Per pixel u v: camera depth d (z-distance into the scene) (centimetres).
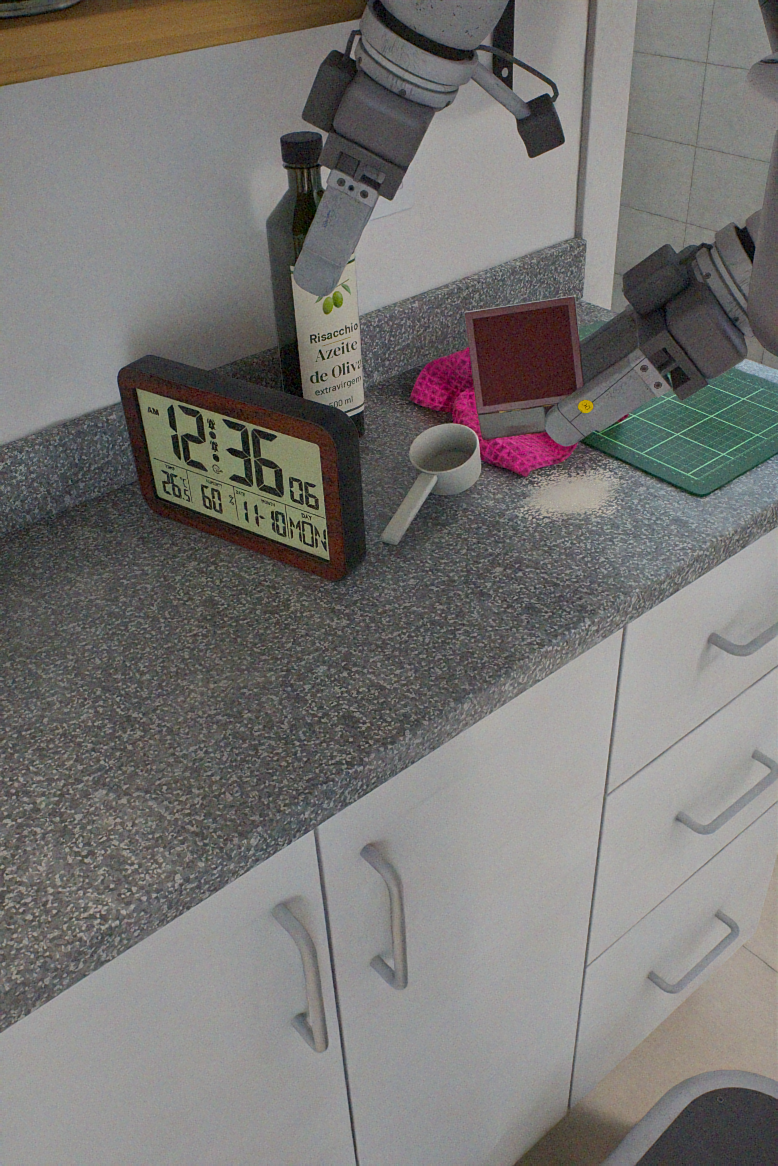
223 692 72.0
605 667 83.6
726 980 152.4
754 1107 113.0
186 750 67.8
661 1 269.6
